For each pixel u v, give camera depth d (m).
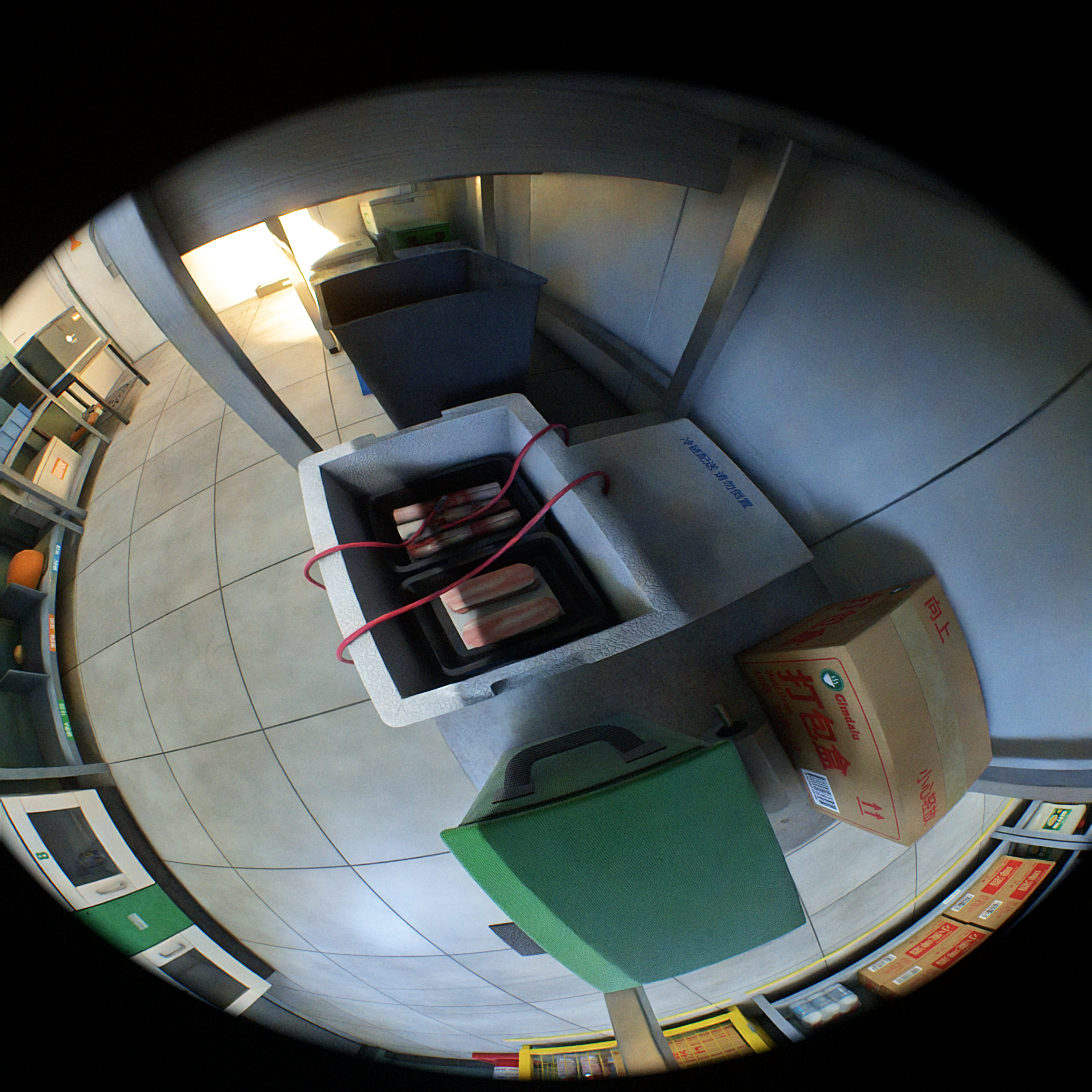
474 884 0.471
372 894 0.437
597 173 0.130
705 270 0.366
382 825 0.513
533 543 0.424
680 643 0.481
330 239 0.874
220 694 0.581
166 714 0.545
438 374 0.505
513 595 0.423
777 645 0.403
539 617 0.397
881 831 0.229
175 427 0.859
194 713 0.557
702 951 0.124
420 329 0.393
